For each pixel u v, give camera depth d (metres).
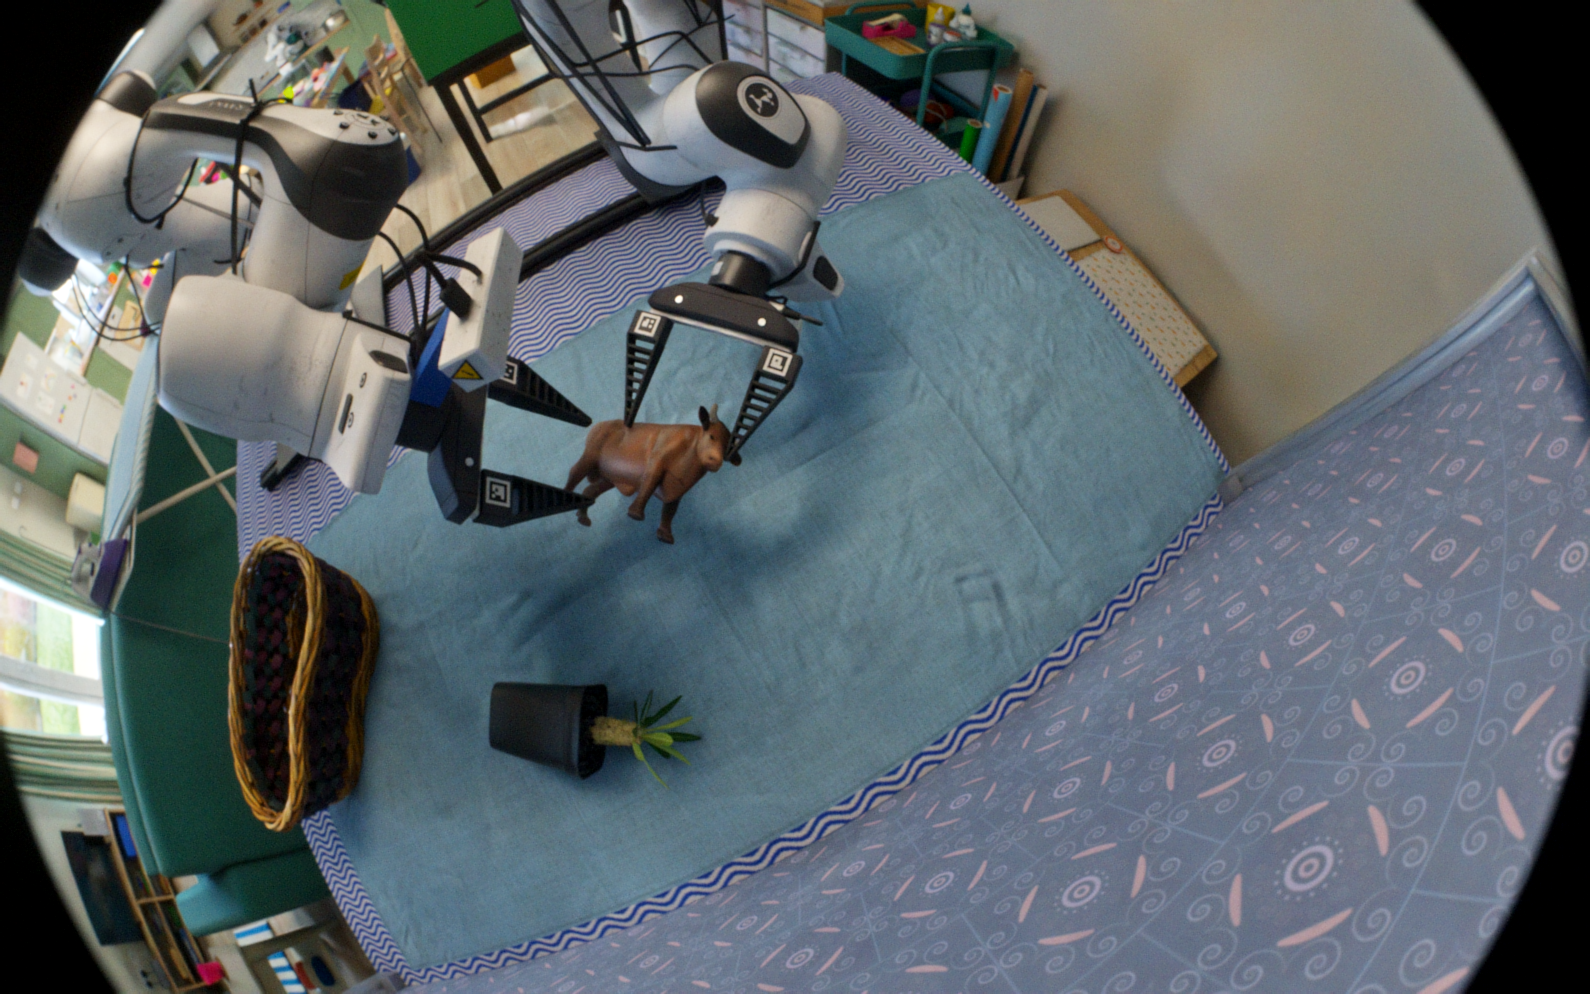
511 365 0.338
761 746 0.491
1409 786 0.059
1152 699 0.292
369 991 0.331
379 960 0.391
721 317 0.396
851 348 0.603
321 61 1.414
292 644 0.485
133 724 0.394
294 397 0.179
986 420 0.577
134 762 0.352
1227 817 0.139
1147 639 0.395
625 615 0.526
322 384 0.188
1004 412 0.579
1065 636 0.511
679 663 0.513
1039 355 0.601
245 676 0.385
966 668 0.506
